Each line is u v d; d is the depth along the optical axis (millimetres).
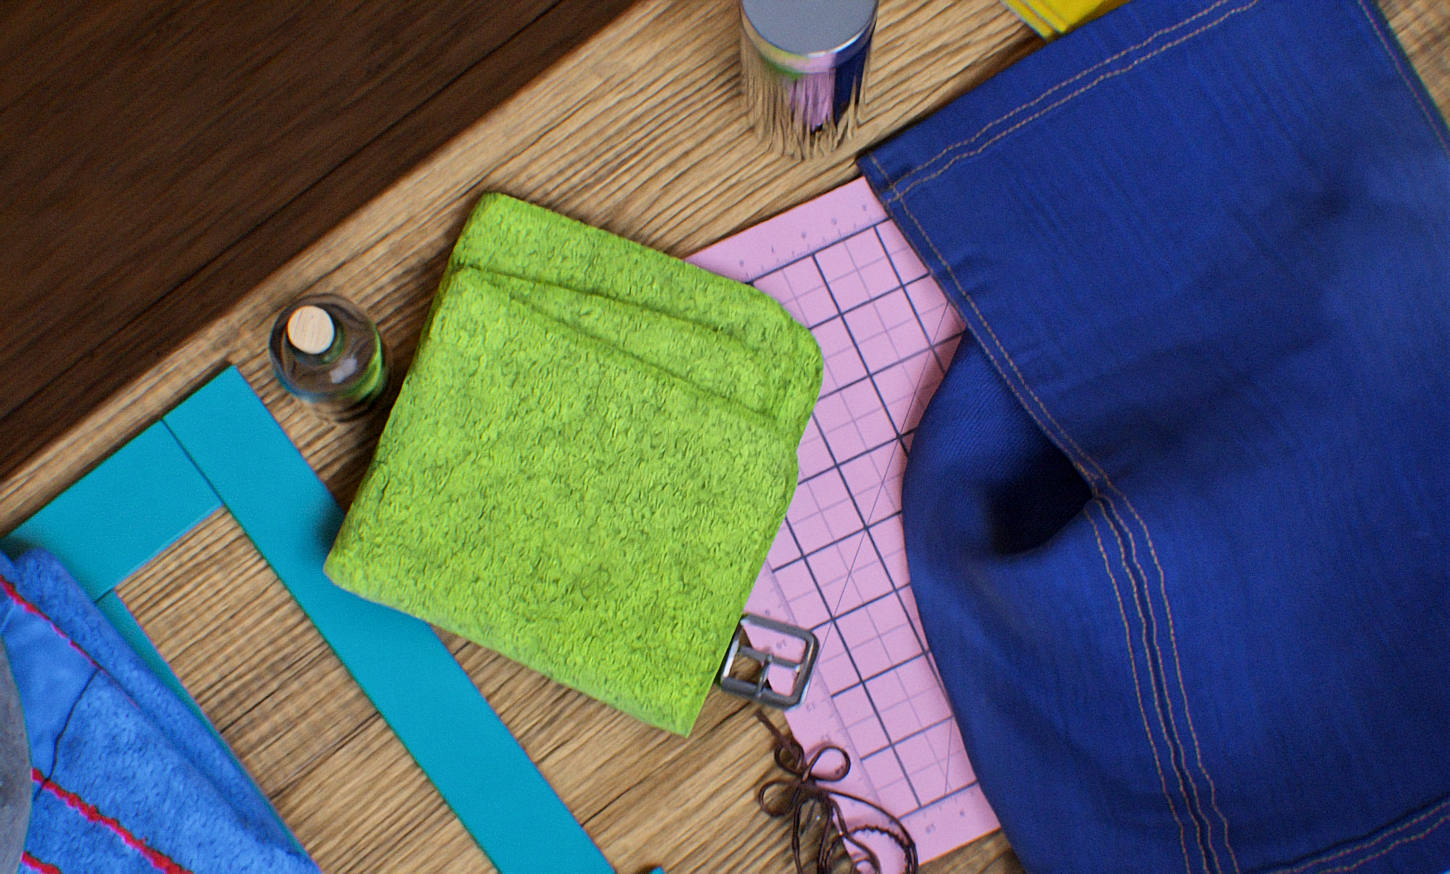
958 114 1227
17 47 2146
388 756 1201
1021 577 1150
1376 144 1216
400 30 2145
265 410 1215
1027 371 1192
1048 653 1179
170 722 1182
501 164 1232
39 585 1185
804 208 1225
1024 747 1174
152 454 1213
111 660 1179
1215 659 1159
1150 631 1153
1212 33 1221
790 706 1197
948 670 1185
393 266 1226
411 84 2140
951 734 1197
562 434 1200
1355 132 1219
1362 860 1135
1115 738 1181
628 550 1194
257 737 1202
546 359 1204
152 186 2132
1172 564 1142
